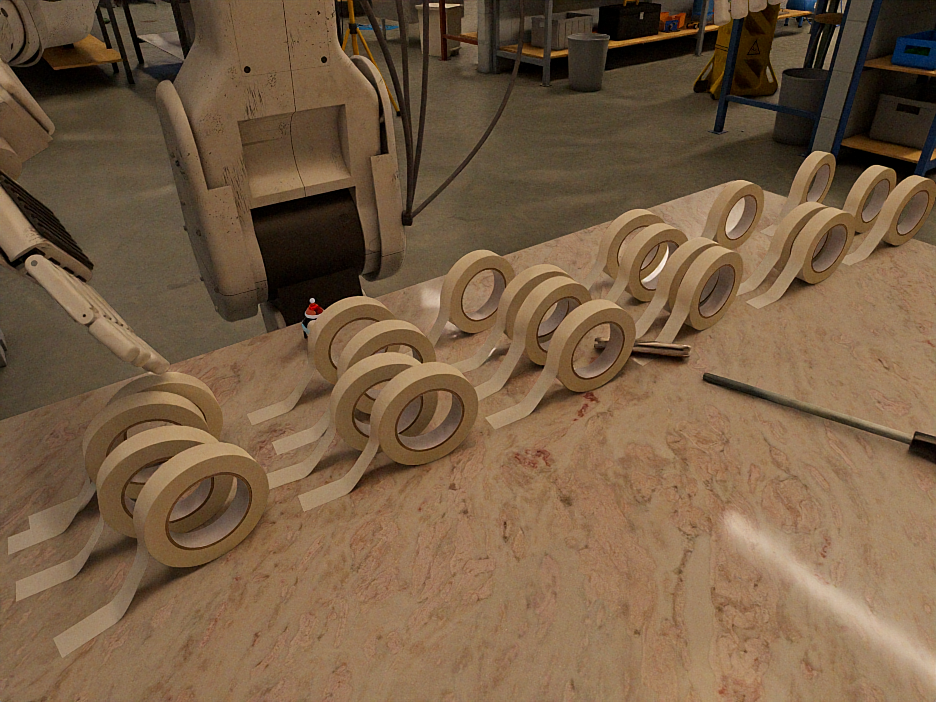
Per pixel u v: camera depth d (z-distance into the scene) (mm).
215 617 405
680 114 4344
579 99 4741
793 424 540
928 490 477
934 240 2676
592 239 846
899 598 404
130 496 478
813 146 3494
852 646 379
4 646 392
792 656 375
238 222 661
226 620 403
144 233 2928
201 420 479
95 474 455
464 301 721
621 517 463
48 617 407
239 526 444
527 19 5560
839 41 3252
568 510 469
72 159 3851
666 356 625
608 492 483
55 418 570
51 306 2397
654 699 357
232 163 640
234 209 653
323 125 695
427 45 655
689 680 365
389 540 451
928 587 410
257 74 606
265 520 468
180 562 421
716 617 396
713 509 467
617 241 704
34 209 430
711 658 375
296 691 365
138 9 9971
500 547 444
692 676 367
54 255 426
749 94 4673
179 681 371
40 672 378
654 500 475
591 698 358
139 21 8831
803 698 355
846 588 411
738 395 573
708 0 5699
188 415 471
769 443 522
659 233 666
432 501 479
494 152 3769
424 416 522
